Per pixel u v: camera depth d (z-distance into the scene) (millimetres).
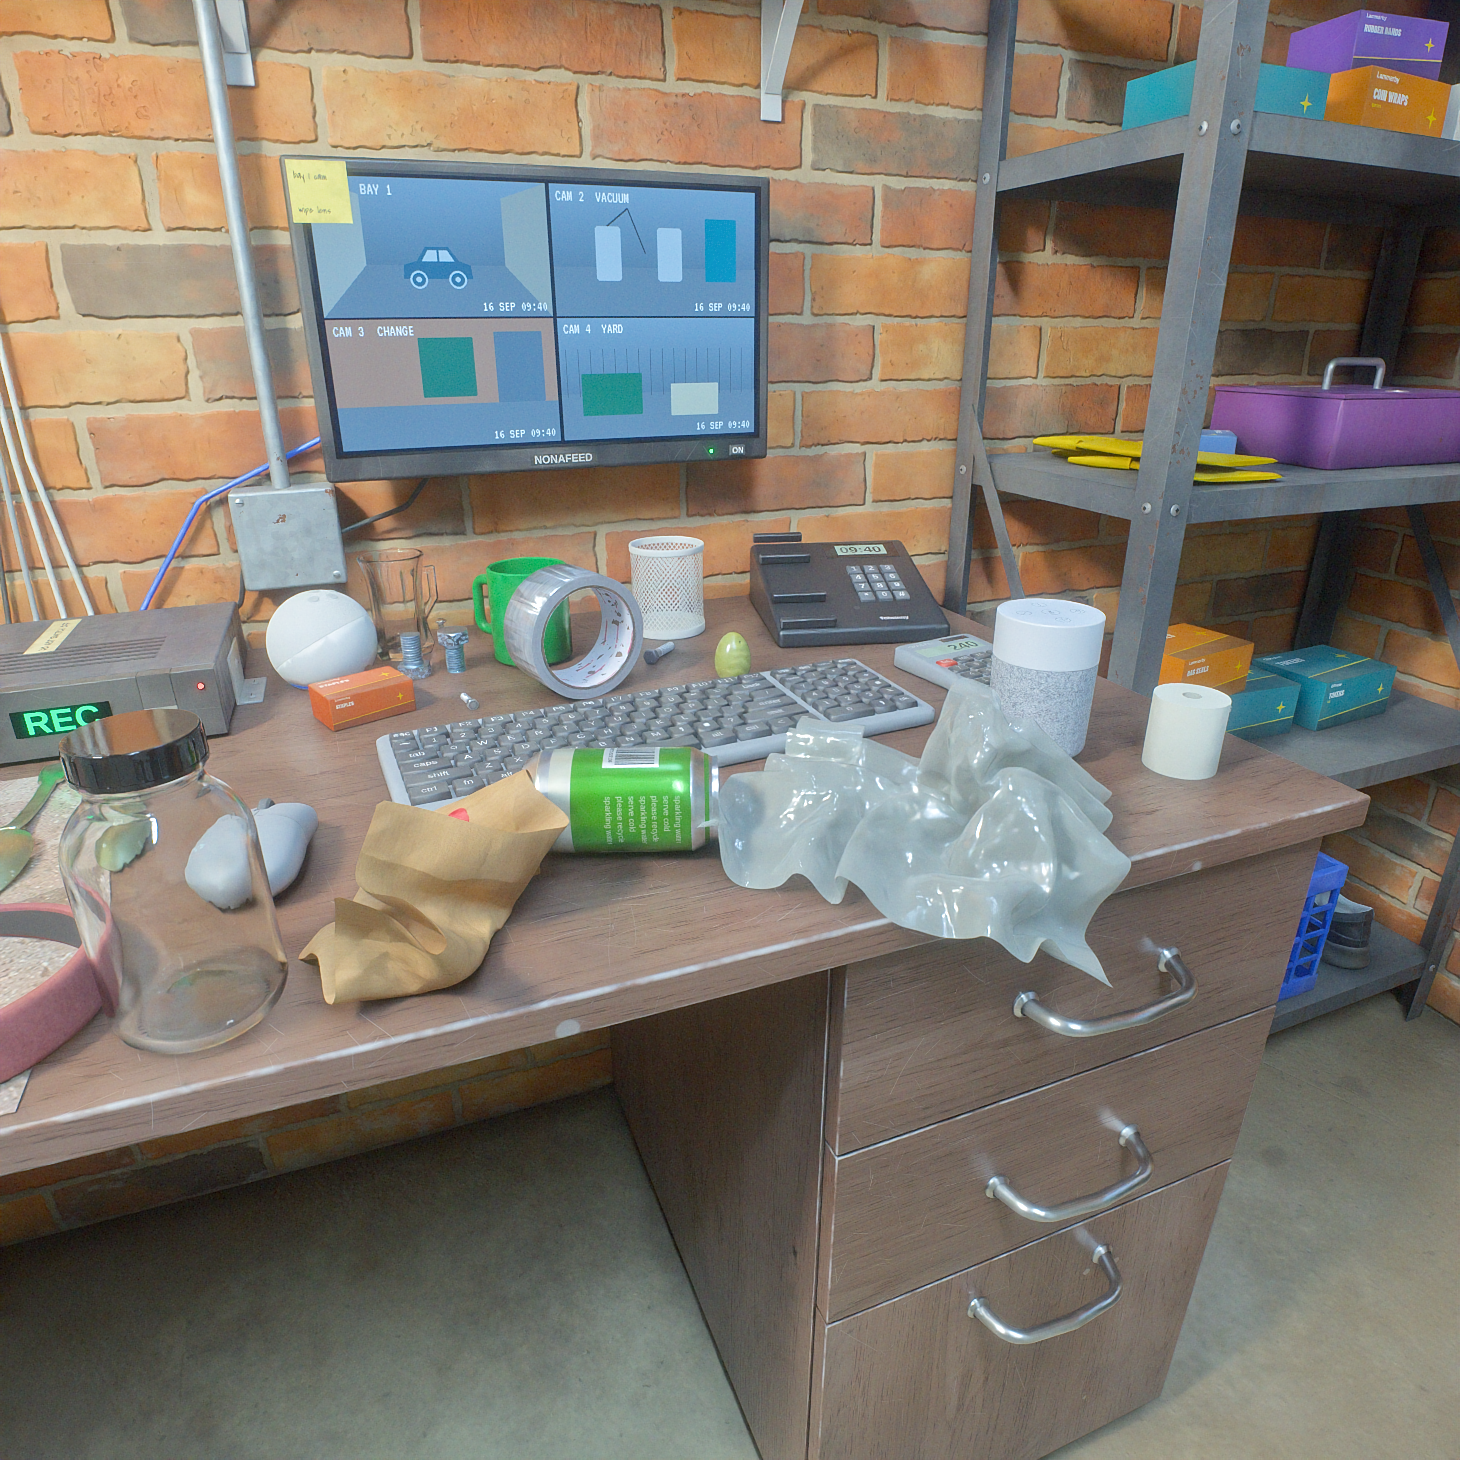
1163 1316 884
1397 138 885
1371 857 1613
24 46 770
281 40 835
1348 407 1083
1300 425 1133
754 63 988
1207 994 712
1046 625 666
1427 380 1411
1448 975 1513
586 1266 1134
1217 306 872
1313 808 650
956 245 1145
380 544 1024
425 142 906
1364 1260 1123
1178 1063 732
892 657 964
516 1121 1350
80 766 381
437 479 1022
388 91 879
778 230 1061
